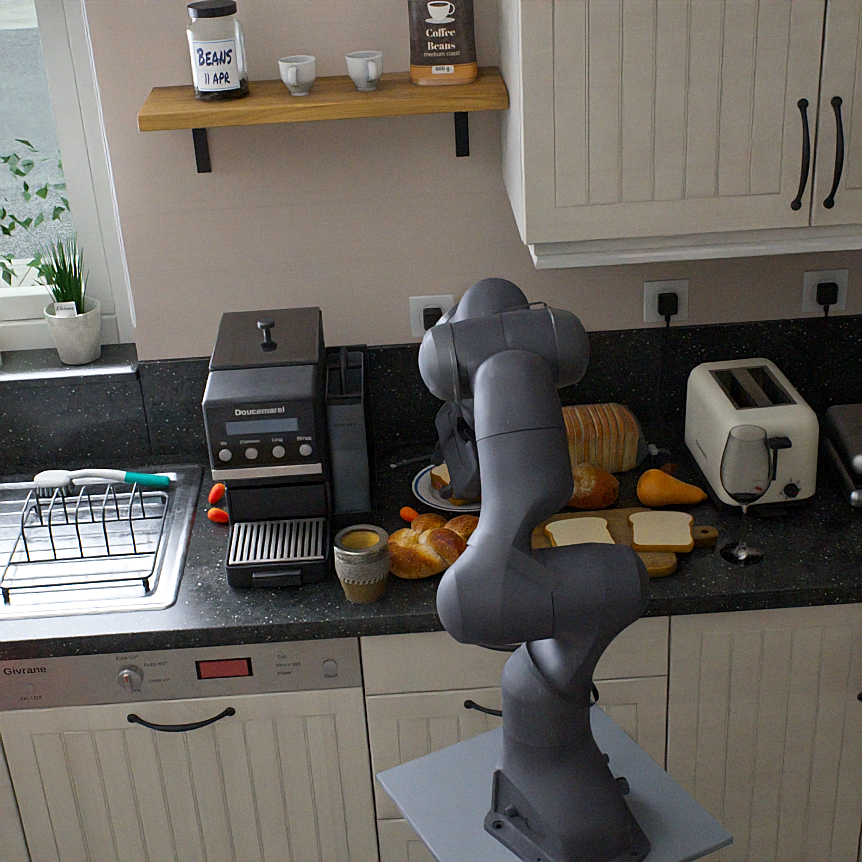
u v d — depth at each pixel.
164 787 2.376
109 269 2.706
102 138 2.591
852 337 2.693
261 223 2.557
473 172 2.531
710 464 2.448
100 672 2.262
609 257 2.240
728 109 2.118
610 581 1.650
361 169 2.519
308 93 2.328
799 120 2.130
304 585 2.302
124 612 2.259
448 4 2.282
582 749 1.753
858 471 2.376
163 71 2.427
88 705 2.294
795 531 2.373
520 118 2.132
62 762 2.341
